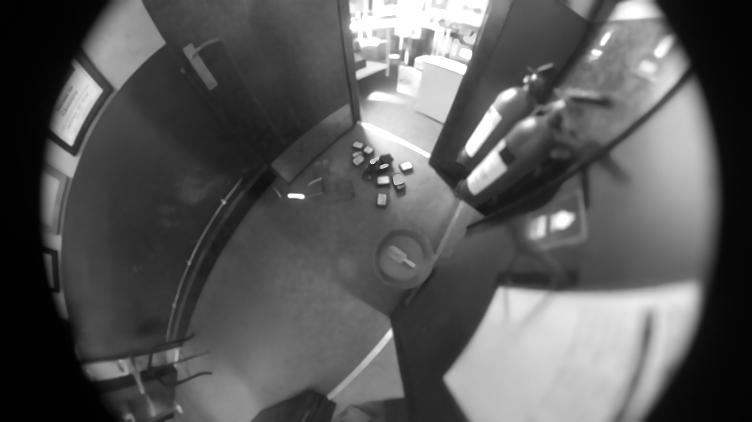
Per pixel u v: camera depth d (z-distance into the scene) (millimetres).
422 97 1225
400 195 994
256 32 218
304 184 1024
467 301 276
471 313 235
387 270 661
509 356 88
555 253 128
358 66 1429
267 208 943
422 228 905
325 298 728
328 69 656
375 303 728
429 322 348
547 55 152
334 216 930
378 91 1596
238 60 256
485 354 122
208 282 654
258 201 965
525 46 187
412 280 618
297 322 652
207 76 191
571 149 136
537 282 133
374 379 517
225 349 440
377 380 514
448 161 948
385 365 564
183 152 318
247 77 344
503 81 362
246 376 376
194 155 388
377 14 1904
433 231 898
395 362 573
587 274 60
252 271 752
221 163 575
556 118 129
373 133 1238
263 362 480
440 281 483
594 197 80
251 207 943
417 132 1257
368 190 1006
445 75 904
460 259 453
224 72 243
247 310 633
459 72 812
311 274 781
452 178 1055
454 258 502
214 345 421
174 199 338
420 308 467
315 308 699
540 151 179
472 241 448
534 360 55
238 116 427
